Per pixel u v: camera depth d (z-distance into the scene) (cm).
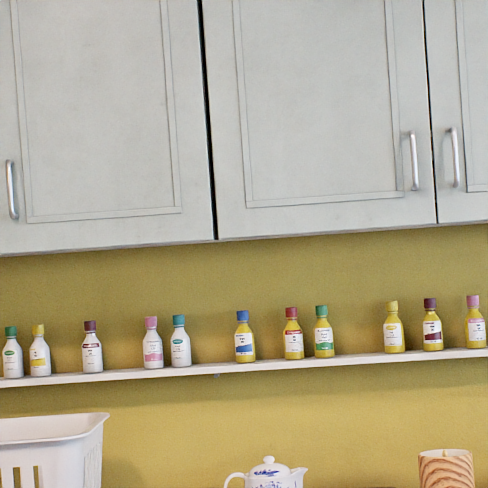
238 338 270.8
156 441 278.5
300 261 276.9
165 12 245.9
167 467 278.3
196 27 245.8
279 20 245.1
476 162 243.2
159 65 246.2
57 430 262.6
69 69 247.1
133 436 278.7
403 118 243.9
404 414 275.8
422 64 243.7
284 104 245.0
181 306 278.2
